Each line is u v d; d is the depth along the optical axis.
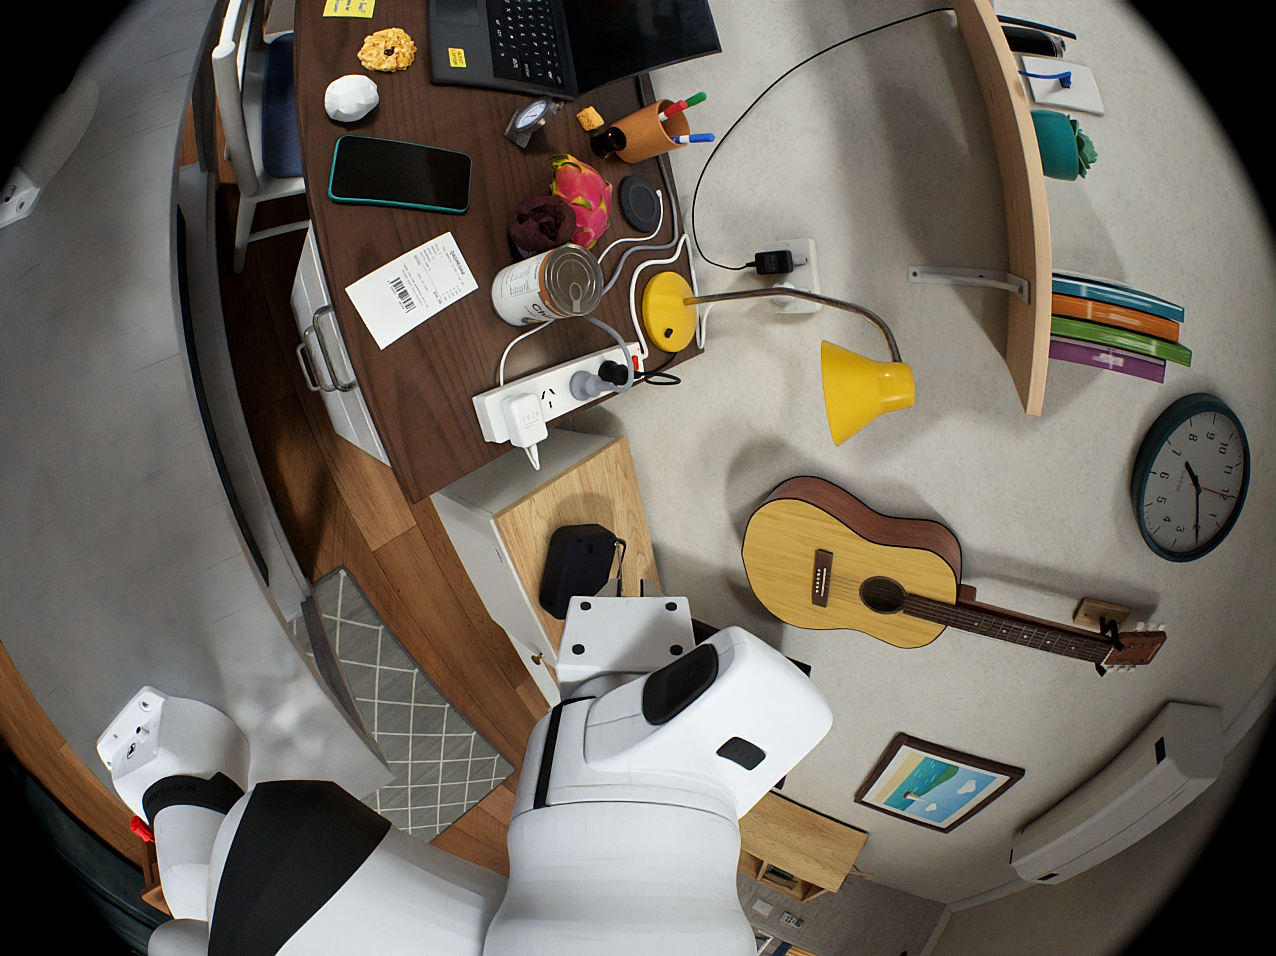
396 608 1.101
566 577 0.817
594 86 0.397
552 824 0.098
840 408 0.387
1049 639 0.417
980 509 0.539
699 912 0.071
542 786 0.112
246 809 0.069
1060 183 0.243
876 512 0.672
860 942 1.081
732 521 0.949
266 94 0.283
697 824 0.099
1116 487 0.340
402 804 1.128
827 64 0.361
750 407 0.775
